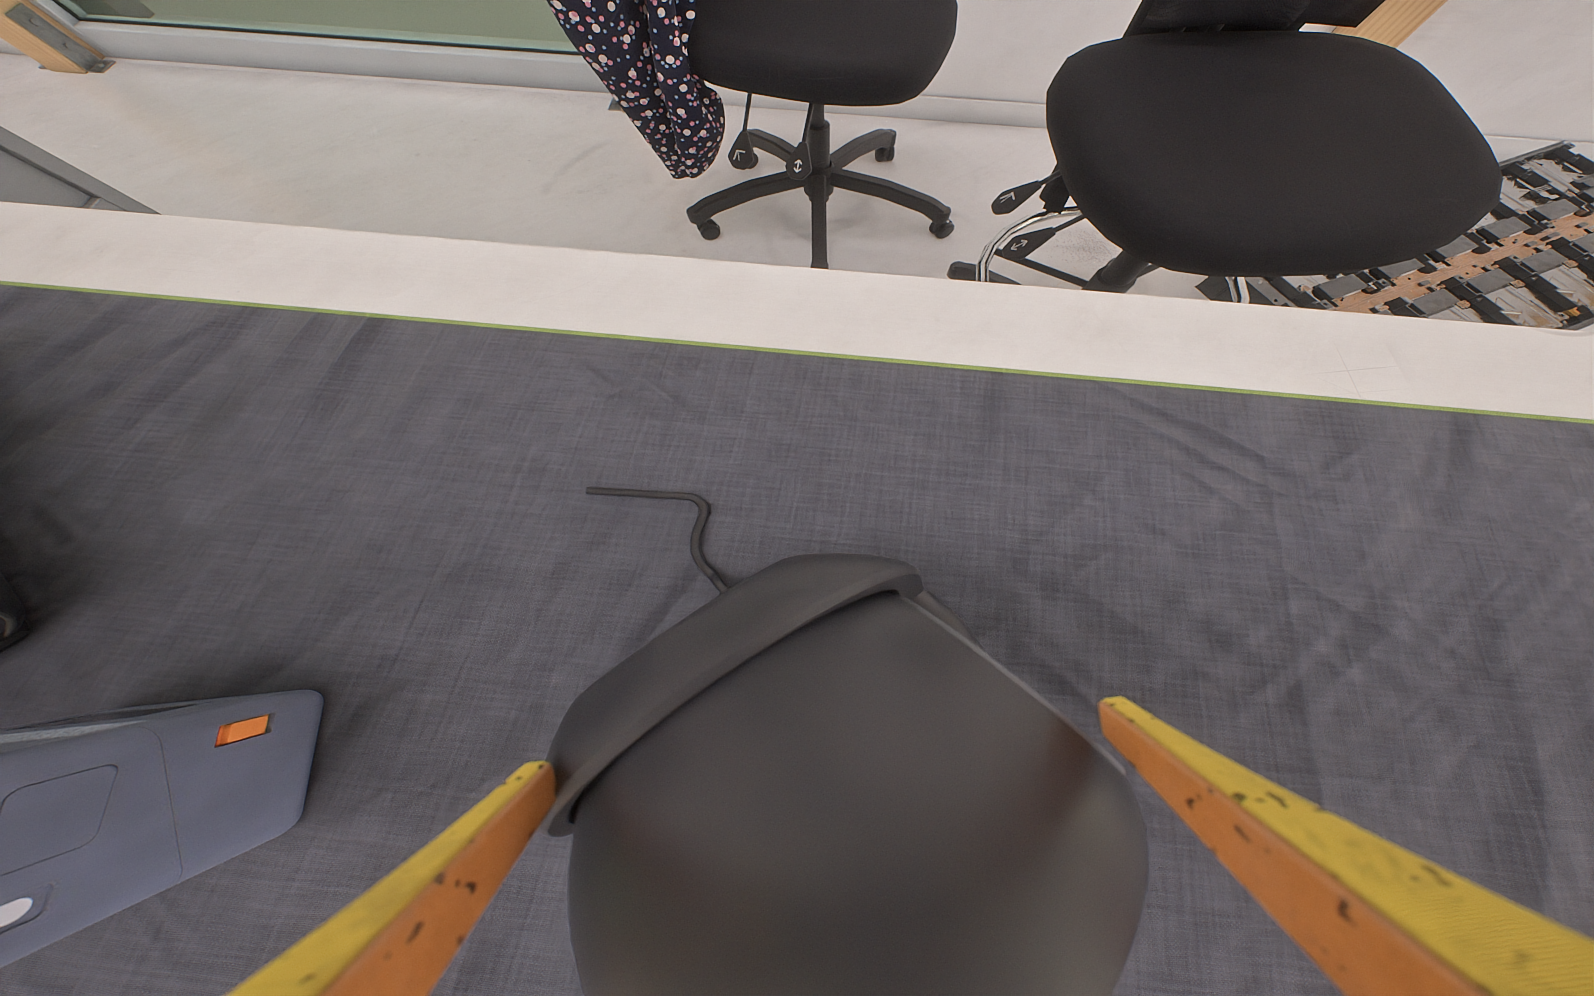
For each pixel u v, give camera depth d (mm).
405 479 231
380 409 245
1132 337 264
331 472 233
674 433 241
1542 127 1281
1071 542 222
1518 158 1165
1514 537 224
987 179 1338
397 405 246
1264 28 637
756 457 237
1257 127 539
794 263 1227
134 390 248
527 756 190
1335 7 551
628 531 223
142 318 264
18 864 118
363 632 207
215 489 229
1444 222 496
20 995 164
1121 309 271
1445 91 554
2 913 115
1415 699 199
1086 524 225
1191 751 67
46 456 235
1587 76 1158
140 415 243
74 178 667
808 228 1270
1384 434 243
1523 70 1159
